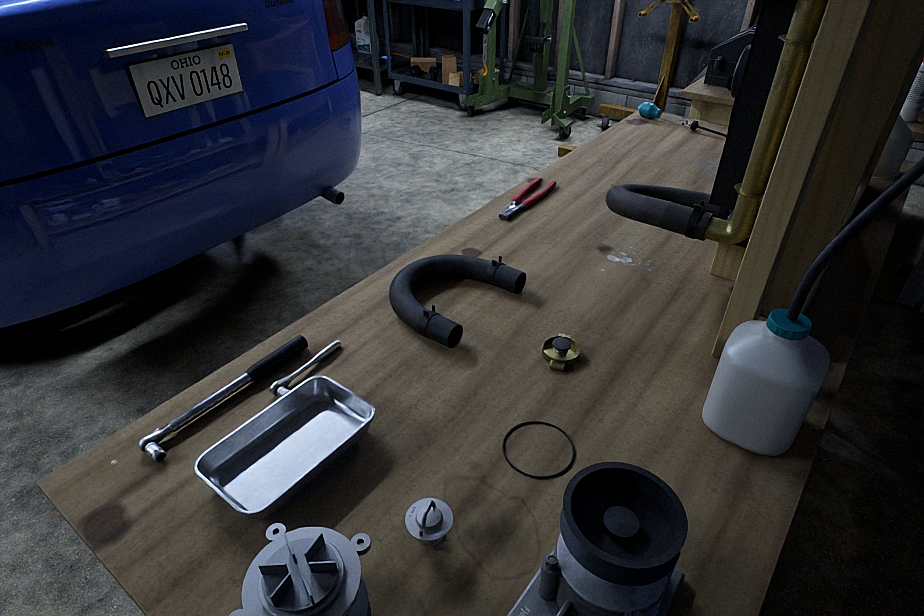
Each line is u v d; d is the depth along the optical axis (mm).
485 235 1194
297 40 1851
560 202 1313
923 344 2129
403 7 4893
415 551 633
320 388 805
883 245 1145
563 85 3734
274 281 2510
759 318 898
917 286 2271
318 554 532
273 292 2443
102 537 650
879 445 1754
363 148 3753
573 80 4175
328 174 2142
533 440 756
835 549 1484
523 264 1103
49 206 1436
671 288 1033
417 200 3133
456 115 4261
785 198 713
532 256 1126
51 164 1416
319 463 681
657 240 1171
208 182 1721
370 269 2580
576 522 532
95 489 702
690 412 793
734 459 728
